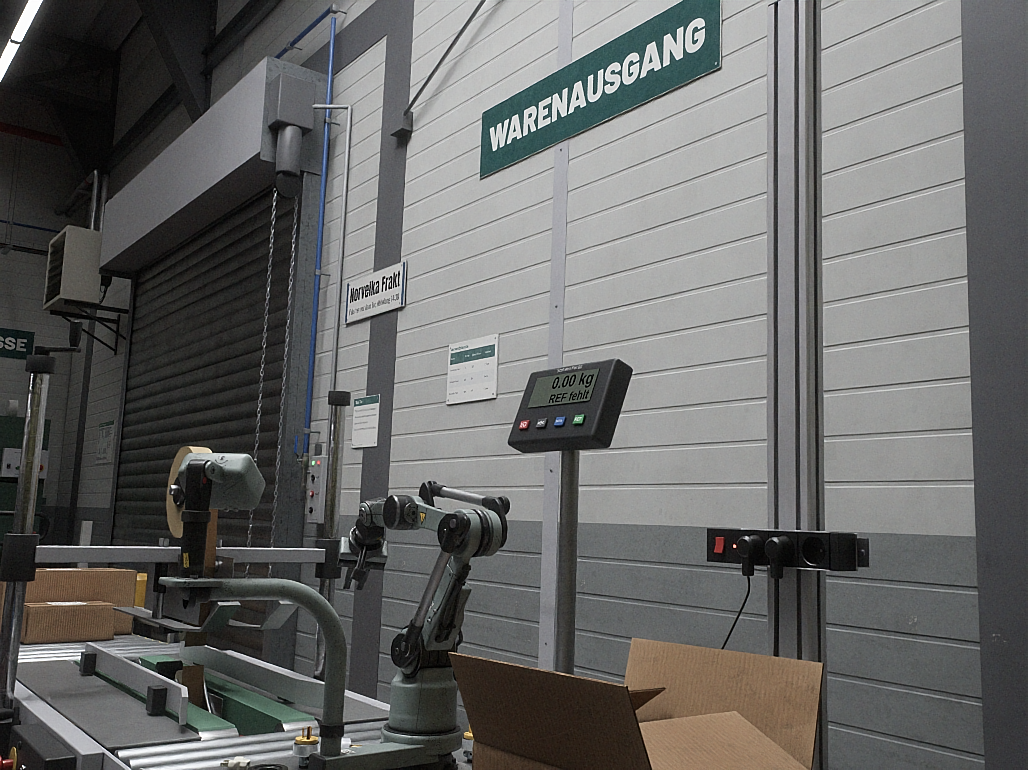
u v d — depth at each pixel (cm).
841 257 215.4
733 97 247.0
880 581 199.0
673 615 243.2
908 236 202.7
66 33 798.9
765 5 242.0
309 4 486.1
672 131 263.6
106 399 720.4
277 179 421.2
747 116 242.4
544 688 96.7
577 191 294.3
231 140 459.4
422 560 341.3
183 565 115.6
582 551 273.5
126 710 200.4
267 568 424.0
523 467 300.2
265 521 433.7
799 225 149.7
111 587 328.7
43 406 216.3
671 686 118.7
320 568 251.9
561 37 309.7
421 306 362.4
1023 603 175.6
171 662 235.4
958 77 197.9
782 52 156.4
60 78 845.7
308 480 424.3
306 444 415.0
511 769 104.8
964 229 193.1
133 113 752.4
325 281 433.8
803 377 145.8
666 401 253.6
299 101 427.2
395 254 382.9
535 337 302.9
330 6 444.2
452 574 128.8
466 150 349.1
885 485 200.5
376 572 366.0
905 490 196.6
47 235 827.2
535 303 304.9
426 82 370.4
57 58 834.6
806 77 152.1
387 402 374.4
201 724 187.4
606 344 275.6
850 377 209.9
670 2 270.3
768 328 152.2
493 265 326.5
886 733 194.2
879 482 201.6
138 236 575.3
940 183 198.3
